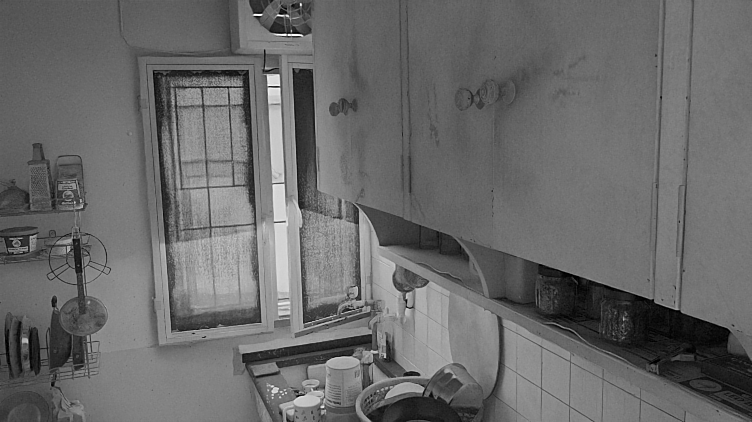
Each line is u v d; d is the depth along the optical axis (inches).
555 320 41.81
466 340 75.46
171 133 90.79
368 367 80.99
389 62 45.43
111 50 87.61
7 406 87.53
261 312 97.50
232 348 98.83
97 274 90.41
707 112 21.00
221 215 94.21
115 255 90.98
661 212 23.13
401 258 62.49
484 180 34.52
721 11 20.24
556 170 28.47
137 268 92.29
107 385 92.73
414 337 91.17
